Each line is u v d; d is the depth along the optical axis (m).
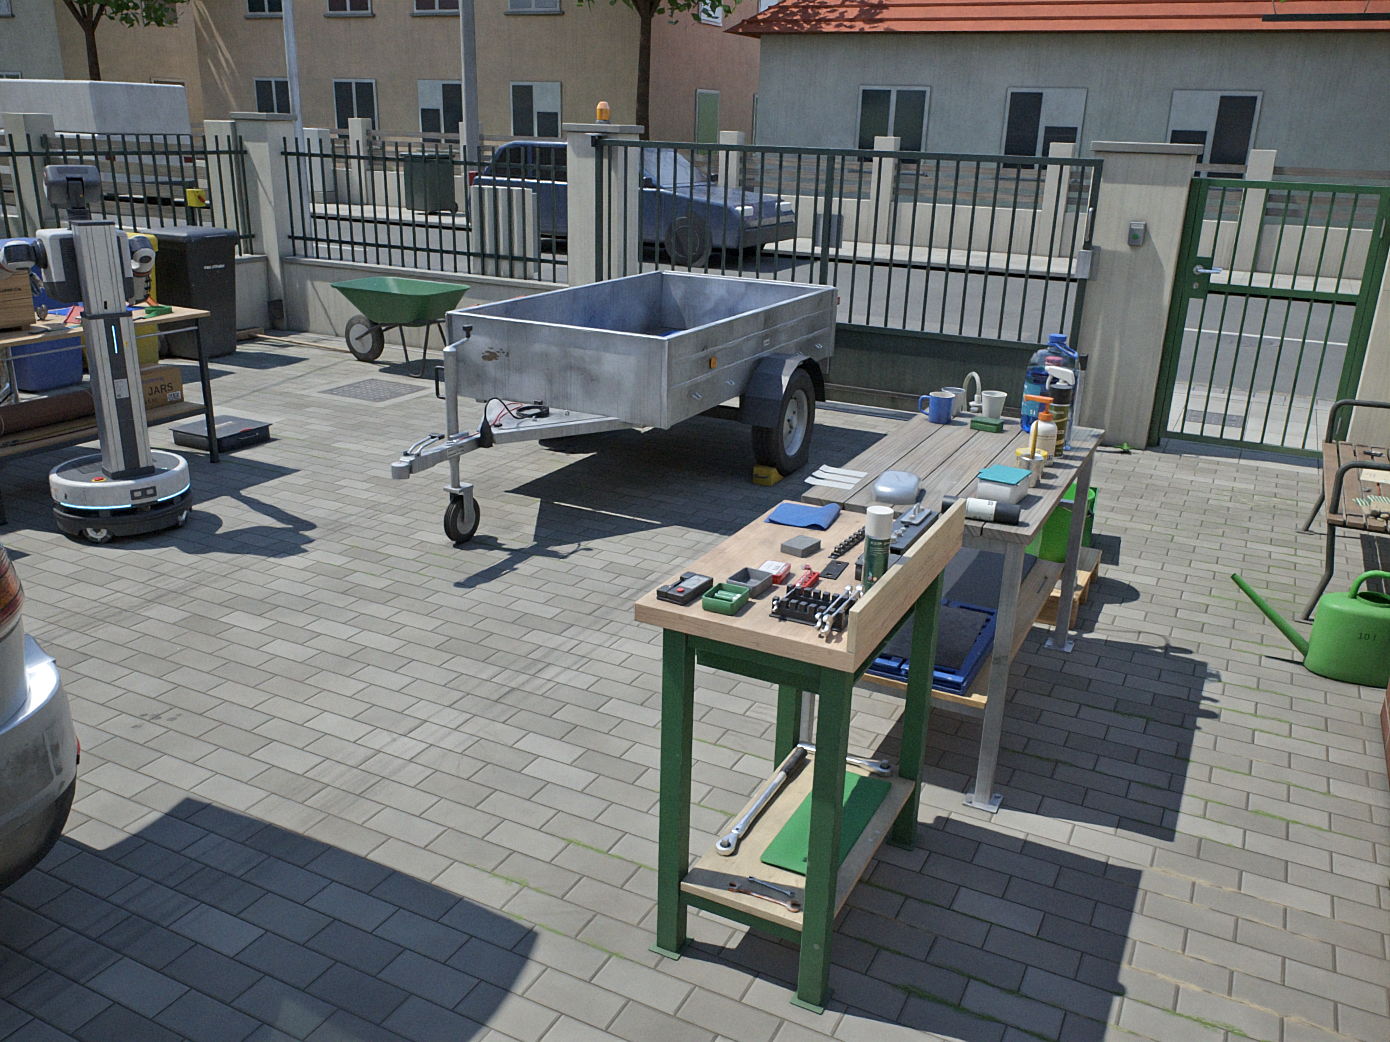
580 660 3.798
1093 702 3.628
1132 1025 2.312
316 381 7.605
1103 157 6.235
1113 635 4.121
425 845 2.809
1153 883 2.755
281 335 9.122
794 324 6.044
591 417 4.991
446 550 4.721
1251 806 3.088
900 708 3.551
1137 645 4.046
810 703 3.206
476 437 4.641
